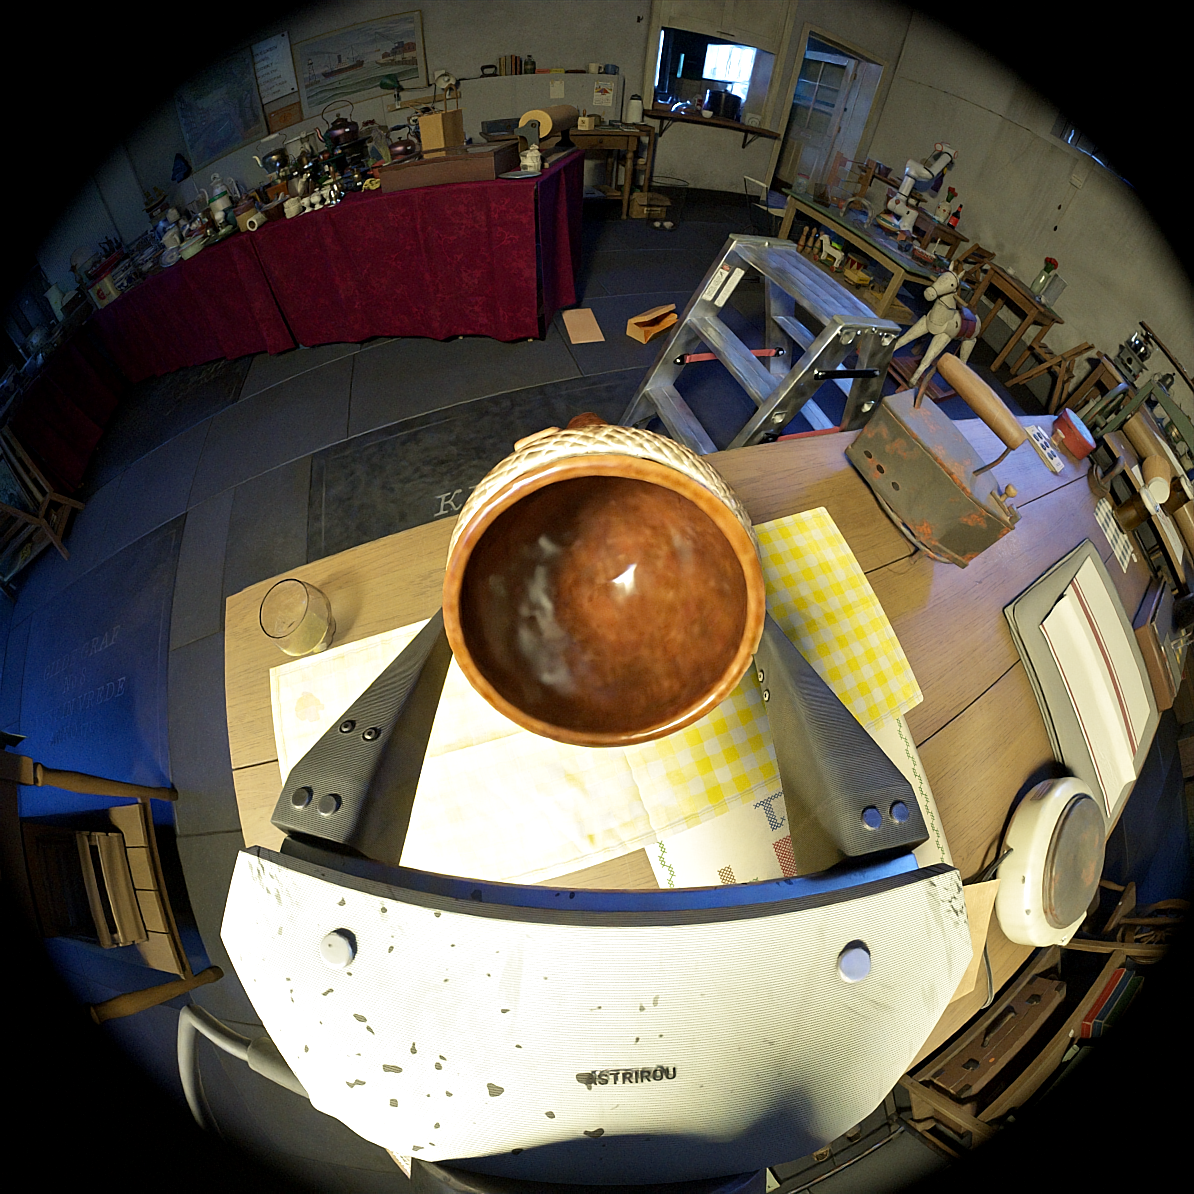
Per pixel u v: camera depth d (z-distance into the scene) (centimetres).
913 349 199.9
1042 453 56.6
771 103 189.2
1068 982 53.2
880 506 45.0
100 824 58.0
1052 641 37.1
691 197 284.9
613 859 29.2
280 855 5.0
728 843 30.0
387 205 101.1
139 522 123.1
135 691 94.4
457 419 147.0
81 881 42.5
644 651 13.9
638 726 11.1
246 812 27.3
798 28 110.6
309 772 6.7
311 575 37.3
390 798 7.4
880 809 6.2
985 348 237.5
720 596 12.1
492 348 166.5
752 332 185.1
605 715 11.9
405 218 107.5
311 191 104.6
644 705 12.1
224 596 113.0
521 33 115.9
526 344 168.2
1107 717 32.1
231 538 122.2
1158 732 104.0
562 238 140.6
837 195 291.3
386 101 133.0
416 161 89.0
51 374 83.4
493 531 11.4
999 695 35.8
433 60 119.0
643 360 166.8
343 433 143.4
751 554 8.8
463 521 9.5
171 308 121.0
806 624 38.0
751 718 34.2
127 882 51.7
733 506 9.3
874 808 6.3
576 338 171.3
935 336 142.9
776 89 174.6
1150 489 47.0
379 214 104.2
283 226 99.8
